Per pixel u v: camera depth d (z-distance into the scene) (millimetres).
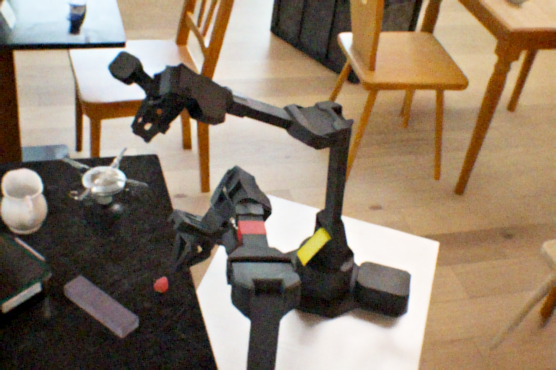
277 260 1190
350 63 2947
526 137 3527
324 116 1458
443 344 2487
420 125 3488
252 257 1184
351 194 3030
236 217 1300
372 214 2951
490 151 3398
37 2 2319
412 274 1801
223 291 1681
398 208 3001
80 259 1521
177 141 3152
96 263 1518
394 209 2993
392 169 3196
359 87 3679
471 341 2513
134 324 1397
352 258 1694
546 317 2635
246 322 1621
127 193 1693
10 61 2470
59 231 1574
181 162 3047
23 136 3044
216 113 1301
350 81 3686
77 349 1352
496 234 2956
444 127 3501
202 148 2776
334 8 3602
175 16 3994
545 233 3000
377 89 2881
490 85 2817
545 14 2743
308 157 3185
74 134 3097
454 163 3289
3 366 1305
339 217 1609
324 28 3706
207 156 2808
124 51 1353
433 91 3741
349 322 1659
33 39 2149
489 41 4248
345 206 2968
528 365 2465
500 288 2725
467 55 4083
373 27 2730
